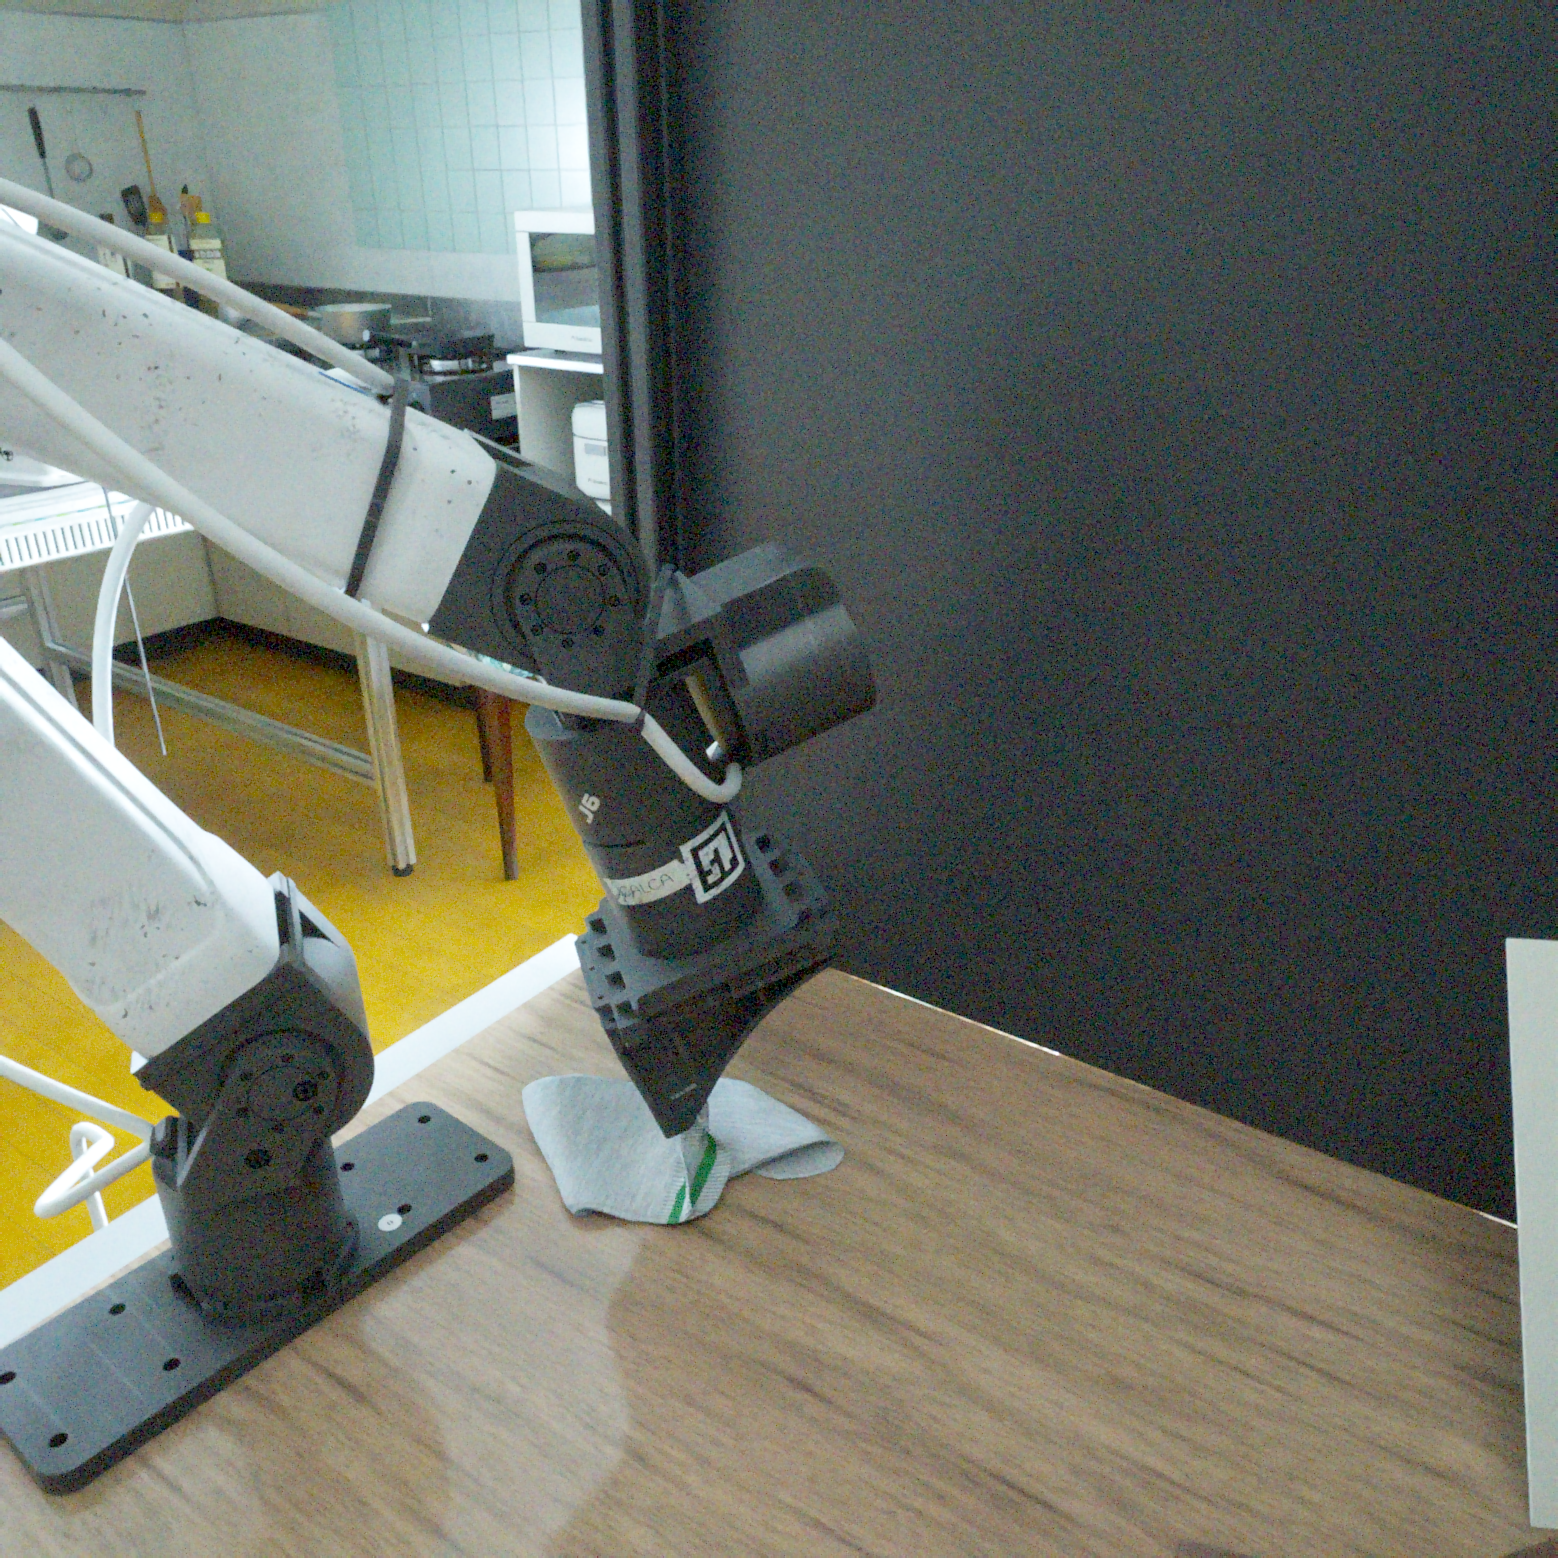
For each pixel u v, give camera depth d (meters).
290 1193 0.485
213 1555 0.424
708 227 0.604
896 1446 0.458
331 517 0.398
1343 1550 0.424
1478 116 0.425
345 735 3.191
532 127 3.272
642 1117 0.603
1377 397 0.470
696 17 0.571
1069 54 0.489
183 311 0.377
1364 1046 0.561
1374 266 0.457
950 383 0.563
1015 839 0.626
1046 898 0.628
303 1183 0.489
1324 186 0.457
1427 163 0.437
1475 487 0.463
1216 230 0.482
